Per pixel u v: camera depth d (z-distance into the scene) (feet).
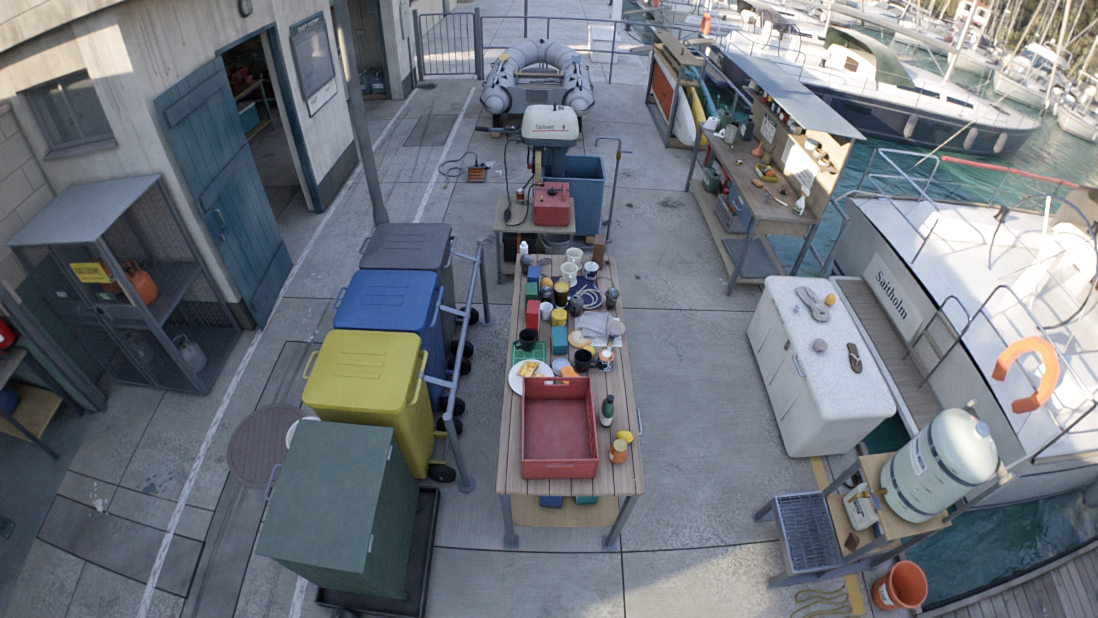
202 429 8.852
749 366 10.931
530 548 7.742
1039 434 7.269
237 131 9.580
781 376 9.568
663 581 7.324
